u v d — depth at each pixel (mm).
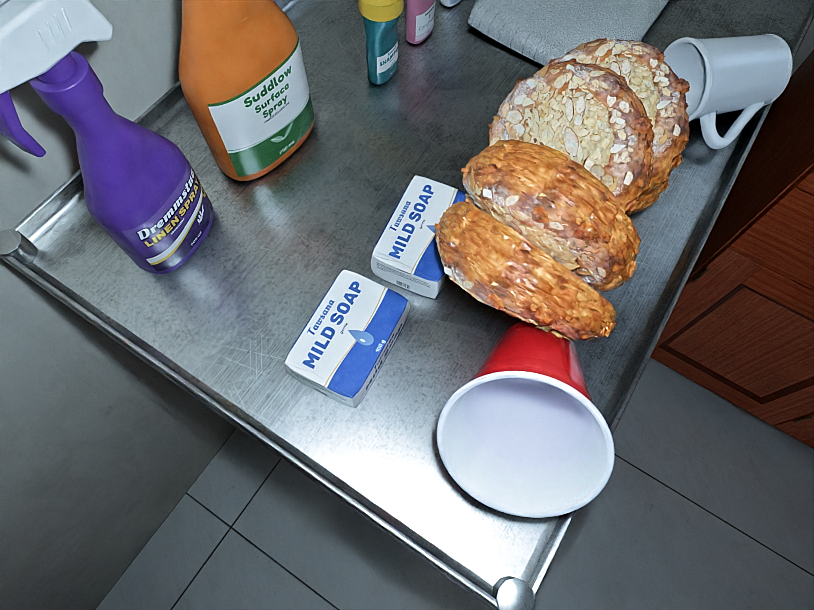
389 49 518
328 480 373
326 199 490
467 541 375
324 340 398
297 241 471
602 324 348
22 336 579
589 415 332
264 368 423
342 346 397
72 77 303
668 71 434
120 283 451
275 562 1138
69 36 291
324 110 533
